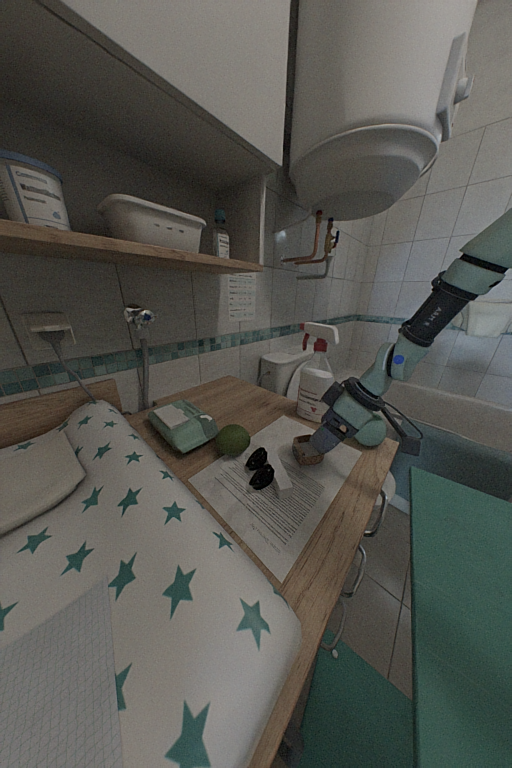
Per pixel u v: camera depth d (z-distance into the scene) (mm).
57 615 193
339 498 343
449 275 228
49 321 379
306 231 987
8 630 185
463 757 148
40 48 250
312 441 368
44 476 329
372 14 446
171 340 637
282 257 899
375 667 731
